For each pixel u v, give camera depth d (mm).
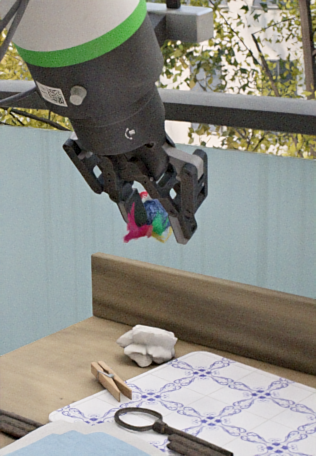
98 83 643
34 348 909
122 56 634
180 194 757
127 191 798
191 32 706
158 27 715
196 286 876
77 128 706
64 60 630
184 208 740
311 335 791
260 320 829
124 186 796
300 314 795
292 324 804
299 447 666
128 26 623
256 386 778
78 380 829
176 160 711
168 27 720
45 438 696
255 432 697
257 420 716
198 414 736
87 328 953
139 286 929
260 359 839
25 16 612
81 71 636
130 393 765
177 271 895
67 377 837
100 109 659
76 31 611
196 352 861
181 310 896
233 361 834
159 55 668
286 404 739
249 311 836
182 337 903
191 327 892
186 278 883
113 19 613
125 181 799
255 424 710
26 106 1046
